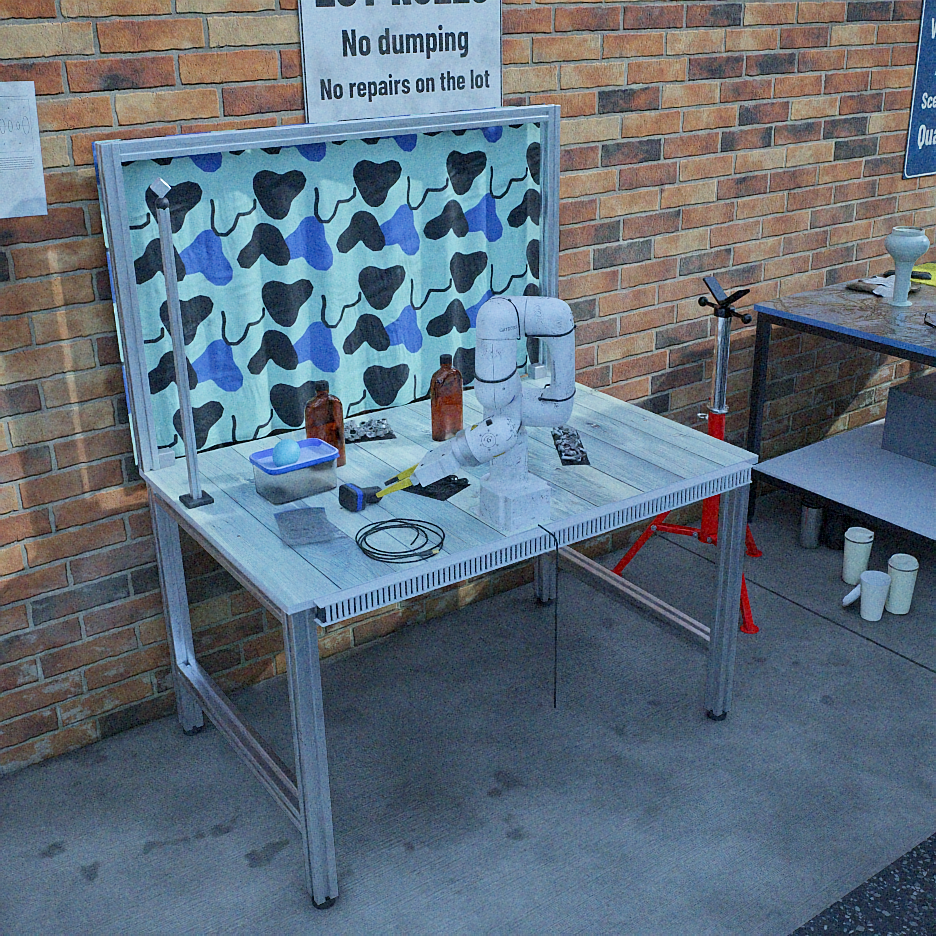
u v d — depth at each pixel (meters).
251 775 2.820
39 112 2.404
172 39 2.520
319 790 2.299
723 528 2.800
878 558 3.829
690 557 3.862
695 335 3.821
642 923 2.347
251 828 2.639
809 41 3.714
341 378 2.972
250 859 2.543
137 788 2.778
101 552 2.798
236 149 2.571
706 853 2.535
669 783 2.763
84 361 2.627
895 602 3.469
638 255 3.555
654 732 2.955
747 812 2.659
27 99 2.381
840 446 4.156
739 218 3.774
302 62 2.712
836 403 4.414
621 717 3.019
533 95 3.138
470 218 3.061
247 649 3.142
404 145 2.877
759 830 2.601
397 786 2.772
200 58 2.570
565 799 2.716
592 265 3.456
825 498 3.775
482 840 2.589
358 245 2.897
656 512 2.539
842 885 2.433
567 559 3.392
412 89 2.908
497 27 2.999
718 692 2.954
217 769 2.844
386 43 2.826
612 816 2.656
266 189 2.711
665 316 3.709
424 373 3.147
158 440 2.756
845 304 3.786
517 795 2.733
